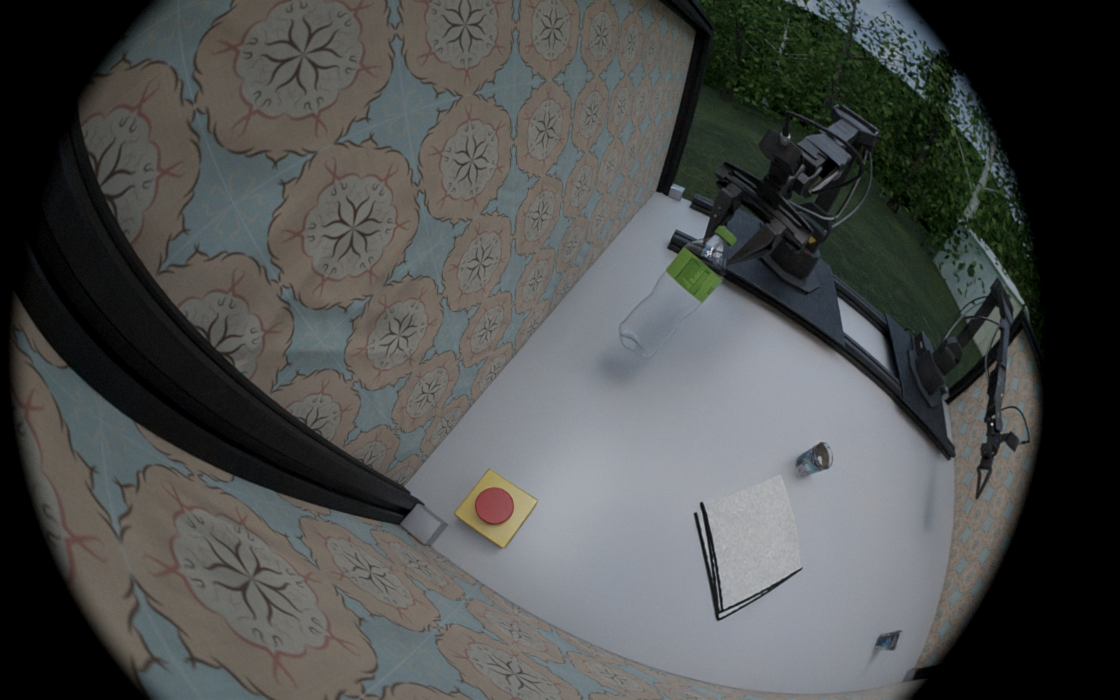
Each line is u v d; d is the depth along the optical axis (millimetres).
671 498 378
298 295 143
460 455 408
